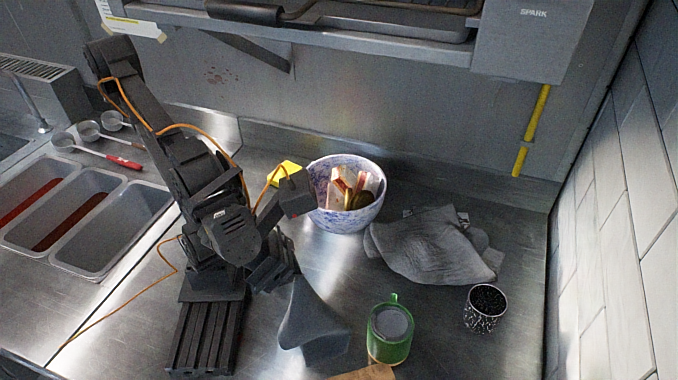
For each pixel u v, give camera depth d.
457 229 1.013
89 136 1.360
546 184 1.044
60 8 1.283
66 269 1.005
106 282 0.980
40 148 1.368
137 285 0.972
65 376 0.822
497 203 1.136
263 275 0.629
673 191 0.504
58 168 1.343
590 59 0.841
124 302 0.940
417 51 0.507
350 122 1.163
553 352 0.806
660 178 0.546
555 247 0.988
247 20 0.478
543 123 0.963
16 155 1.344
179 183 0.566
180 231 1.090
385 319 0.784
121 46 0.780
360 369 0.814
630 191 0.633
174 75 1.291
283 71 1.091
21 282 0.986
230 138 1.359
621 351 0.534
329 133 1.216
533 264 0.988
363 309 0.912
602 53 0.827
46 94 1.403
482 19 0.448
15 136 1.421
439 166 1.127
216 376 0.812
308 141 1.242
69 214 1.256
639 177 0.613
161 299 0.943
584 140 0.966
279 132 1.261
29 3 1.317
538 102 0.912
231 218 0.593
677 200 0.492
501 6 0.433
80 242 1.104
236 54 1.153
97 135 1.383
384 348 0.759
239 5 0.473
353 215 0.987
